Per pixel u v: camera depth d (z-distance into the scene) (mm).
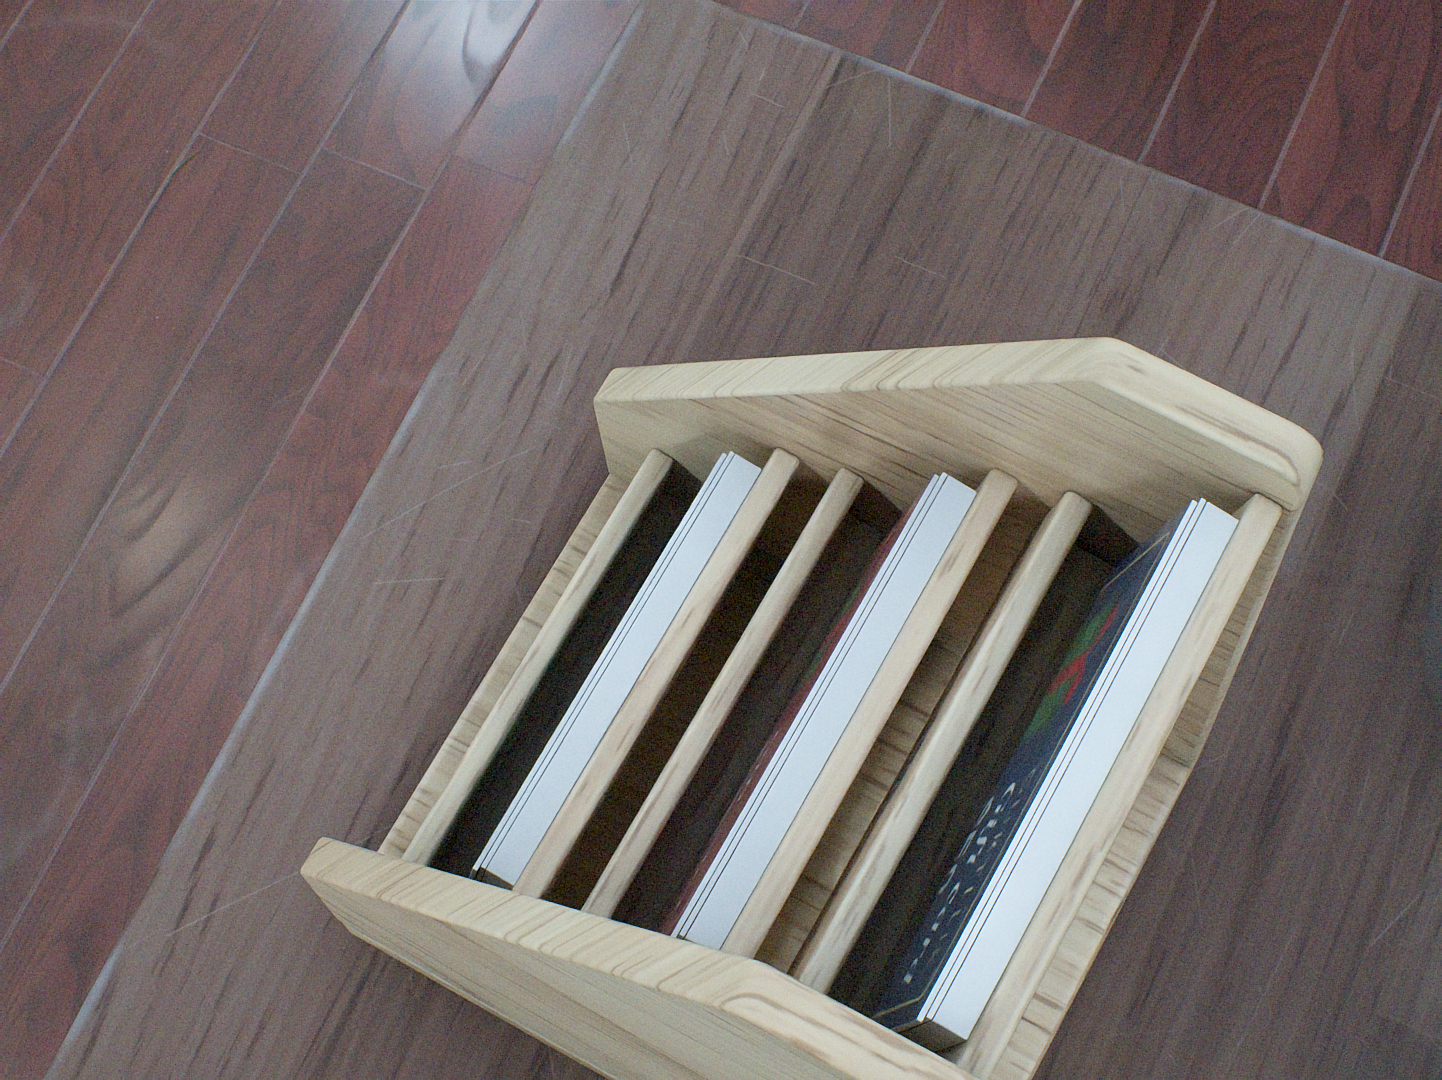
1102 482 398
